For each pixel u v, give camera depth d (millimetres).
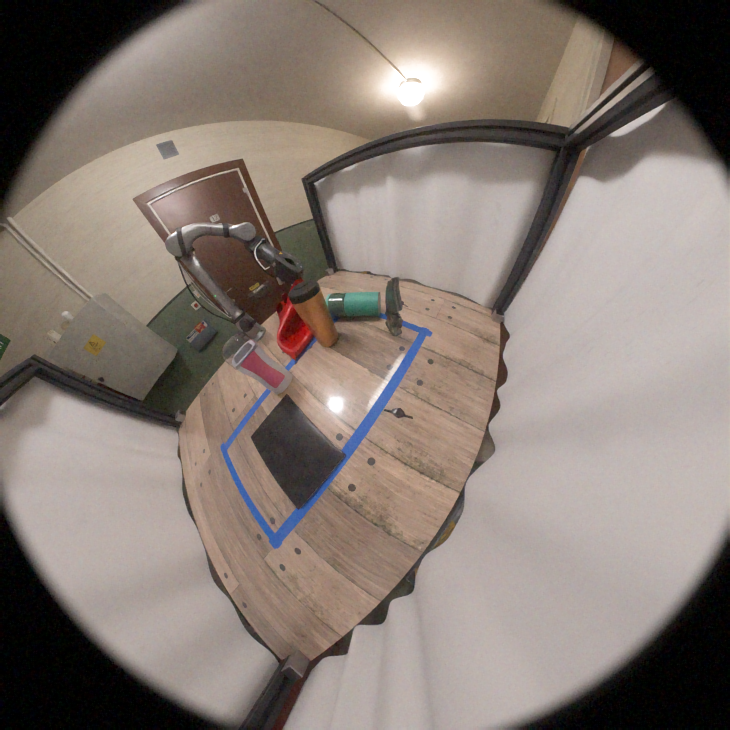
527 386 180
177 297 612
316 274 1842
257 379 273
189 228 149
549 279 182
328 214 519
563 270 130
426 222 366
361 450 254
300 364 401
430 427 263
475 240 324
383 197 358
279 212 979
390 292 318
